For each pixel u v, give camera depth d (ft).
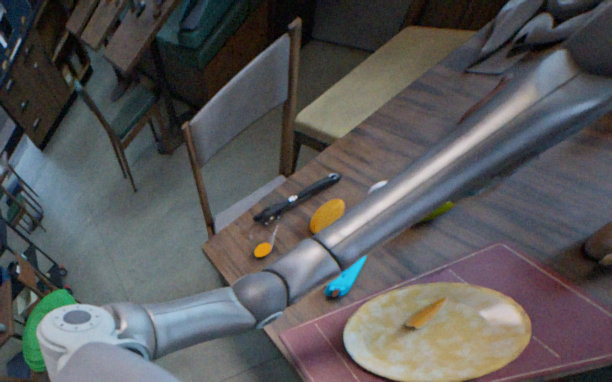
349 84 2.853
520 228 1.318
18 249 12.814
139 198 7.142
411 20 2.601
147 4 4.797
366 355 1.562
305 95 4.588
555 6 1.342
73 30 7.708
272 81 2.456
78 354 0.523
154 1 4.273
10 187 11.520
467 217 1.451
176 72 6.070
